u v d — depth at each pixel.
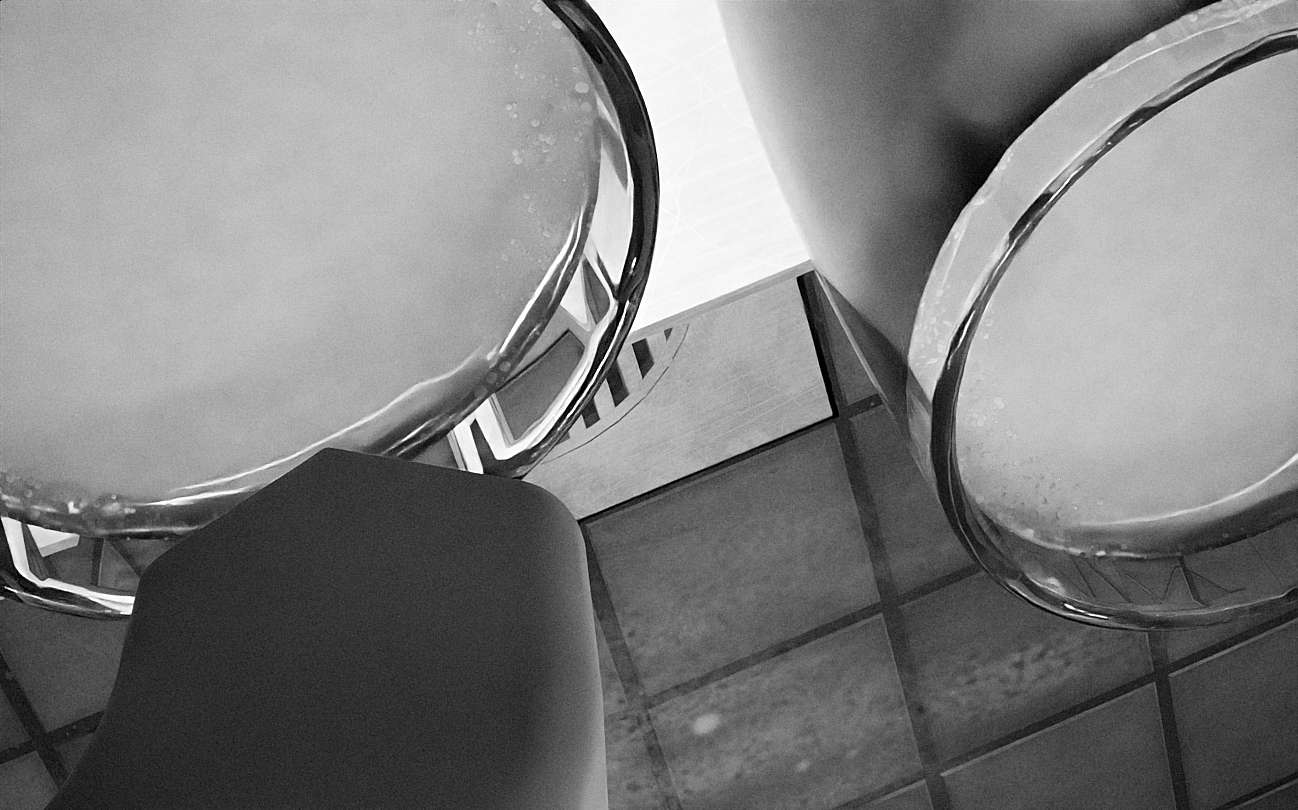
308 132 0.301
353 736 0.163
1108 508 0.367
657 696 1.862
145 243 0.303
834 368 1.749
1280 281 0.354
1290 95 0.337
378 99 0.301
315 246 0.310
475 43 0.301
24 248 0.299
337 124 0.302
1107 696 1.991
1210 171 0.340
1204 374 0.359
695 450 1.751
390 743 0.162
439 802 0.156
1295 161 0.344
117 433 0.316
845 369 1.749
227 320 0.312
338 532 0.190
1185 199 0.342
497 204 0.313
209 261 0.307
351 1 0.294
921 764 1.973
